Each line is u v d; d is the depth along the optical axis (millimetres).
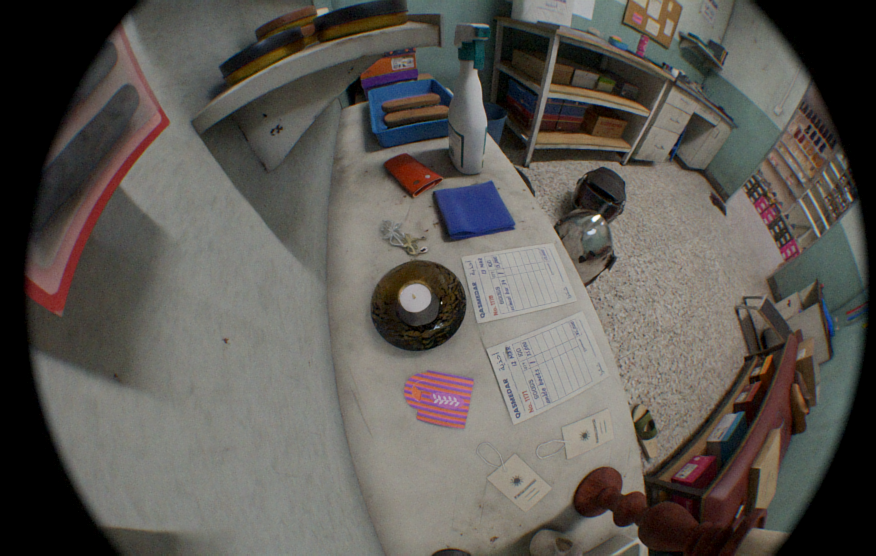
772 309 512
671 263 922
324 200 370
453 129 347
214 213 113
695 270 903
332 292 320
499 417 250
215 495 51
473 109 297
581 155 1269
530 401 254
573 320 293
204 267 101
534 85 787
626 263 923
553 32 481
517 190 395
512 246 345
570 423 240
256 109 126
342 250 350
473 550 173
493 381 268
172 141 60
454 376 267
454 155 394
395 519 195
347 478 195
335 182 421
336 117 513
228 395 98
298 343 208
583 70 739
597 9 550
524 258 334
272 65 83
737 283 856
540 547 144
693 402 622
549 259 333
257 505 74
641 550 106
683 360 712
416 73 742
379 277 328
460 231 349
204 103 78
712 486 203
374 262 338
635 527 153
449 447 237
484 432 243
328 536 113
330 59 89
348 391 264
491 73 1065
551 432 238
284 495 102
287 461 125
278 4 117
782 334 380
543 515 190
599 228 567
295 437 149
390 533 185
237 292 134
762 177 1171
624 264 920
